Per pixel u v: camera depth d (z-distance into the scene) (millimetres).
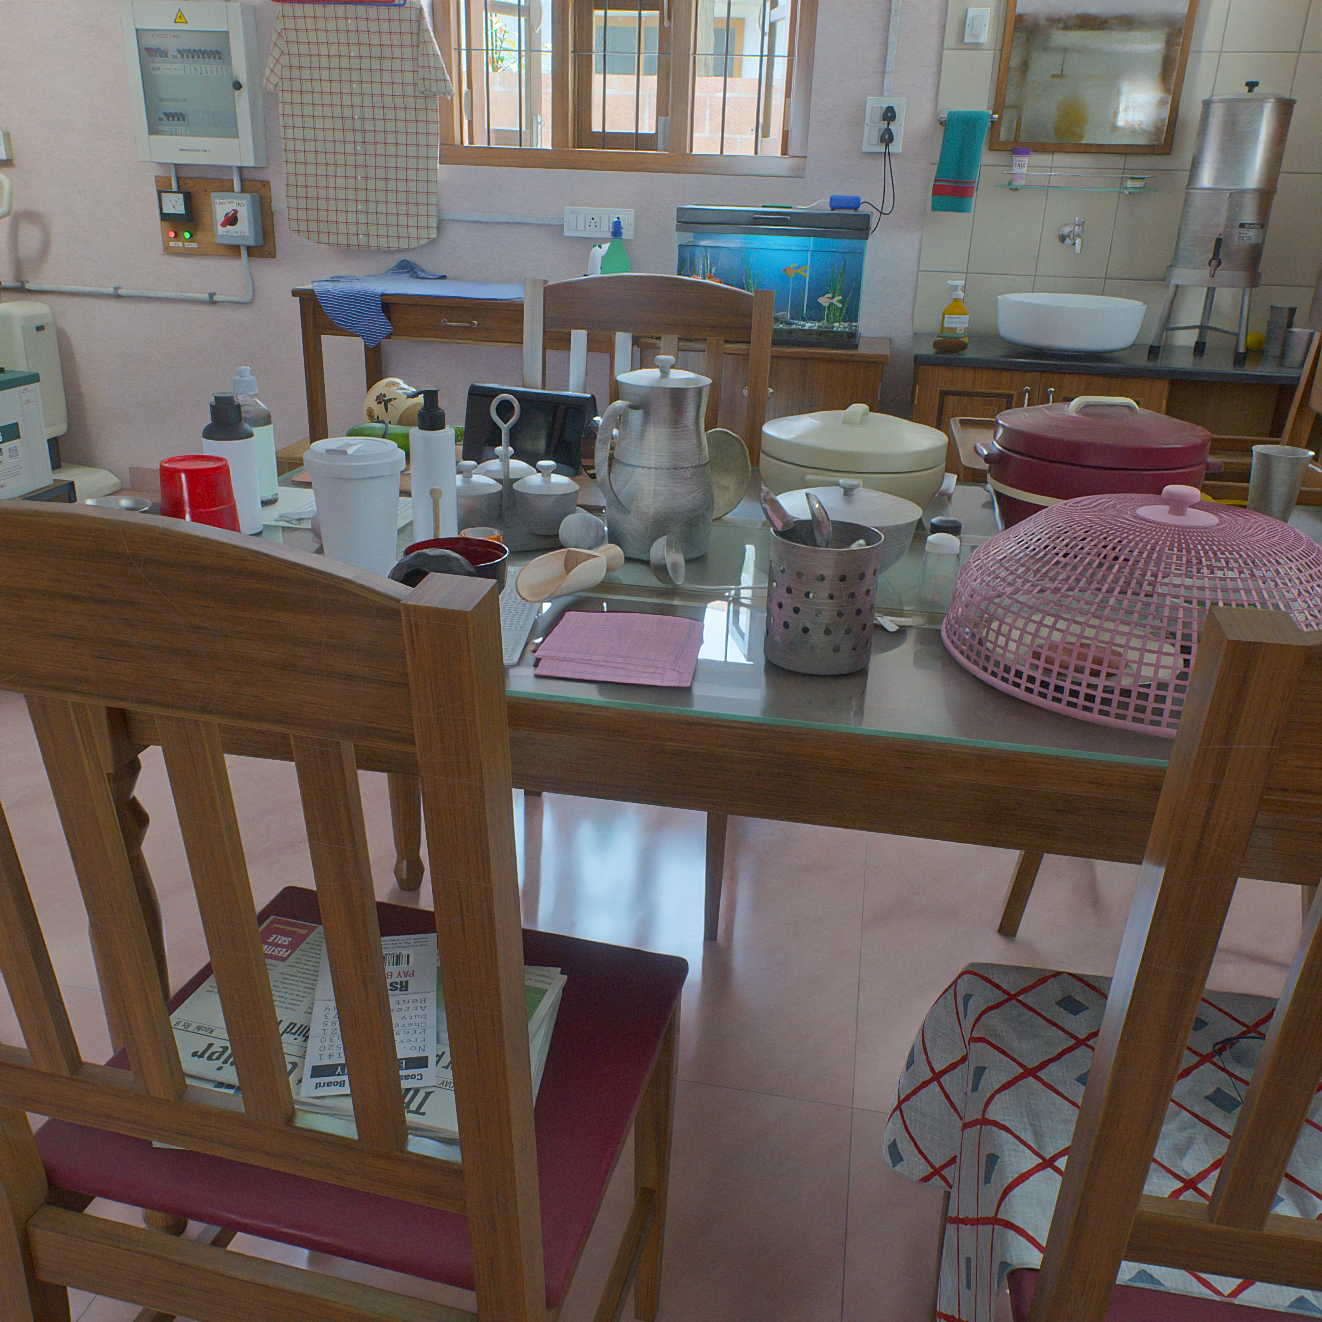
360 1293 856
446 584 569
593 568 1219
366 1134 763
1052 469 1363
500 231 3927
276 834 2255
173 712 622
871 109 3563
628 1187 1504
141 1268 889
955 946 1997
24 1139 893
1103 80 3446
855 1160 1557
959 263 3700
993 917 2079
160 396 4357
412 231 3898
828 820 1069
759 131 4099
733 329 2078
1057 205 3595
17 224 4226
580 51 3791
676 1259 1408
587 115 3905
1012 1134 982
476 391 1729
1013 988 1162
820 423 1517
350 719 596
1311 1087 672
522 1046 707
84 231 4190
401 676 579
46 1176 928
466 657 557
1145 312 3336
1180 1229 737
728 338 2085
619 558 1296
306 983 1047
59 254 4237
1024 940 2020
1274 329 3461
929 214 3667
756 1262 1408
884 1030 1795
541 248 3922
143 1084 799
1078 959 1976
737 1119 1617
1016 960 1967
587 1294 1361
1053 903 2126
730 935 2003
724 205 3637
